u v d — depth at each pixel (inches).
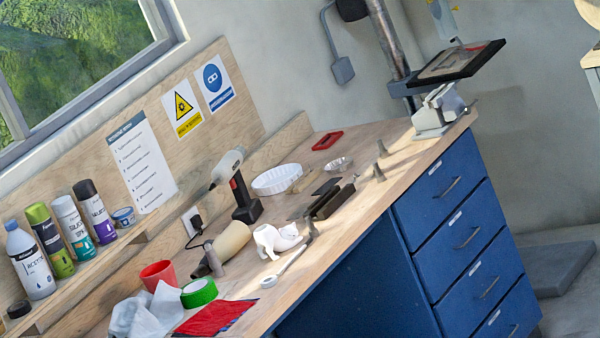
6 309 204.57
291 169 240.74
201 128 235.54
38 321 208.22
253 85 246.80
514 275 242.65
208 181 235.27
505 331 238.99
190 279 217.70
